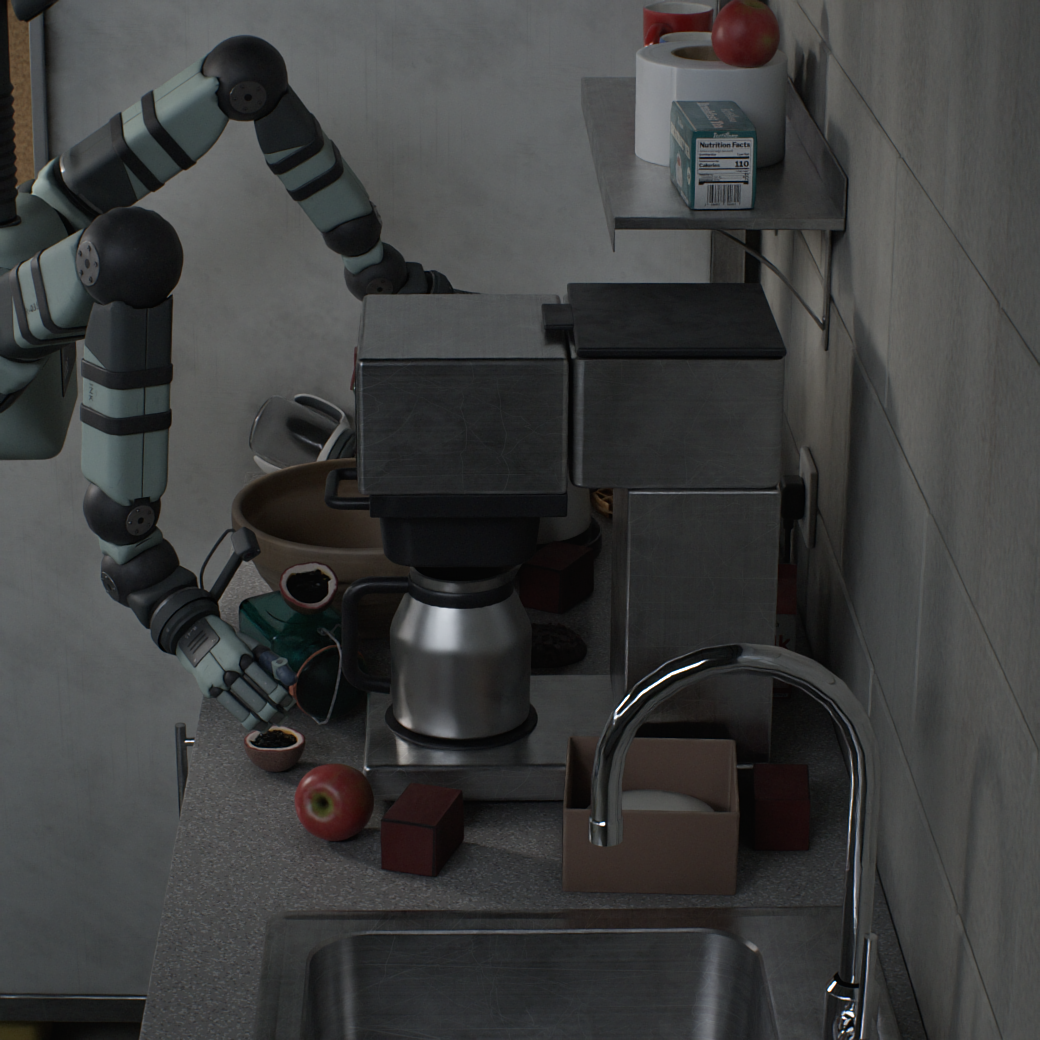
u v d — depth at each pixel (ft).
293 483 10.070
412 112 10.884
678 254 11.115
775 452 8.094
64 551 11.487
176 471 11.379
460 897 7.950
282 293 11.128
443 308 8.447
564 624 9.827
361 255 10.212
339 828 8.167
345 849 8.221
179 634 8.108
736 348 7.980
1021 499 6.069
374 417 8.020
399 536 8.278
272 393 11.273
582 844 7.927
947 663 6.992
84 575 11.527
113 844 11.965
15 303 8.228
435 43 10.790
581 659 9.537
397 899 7.935
